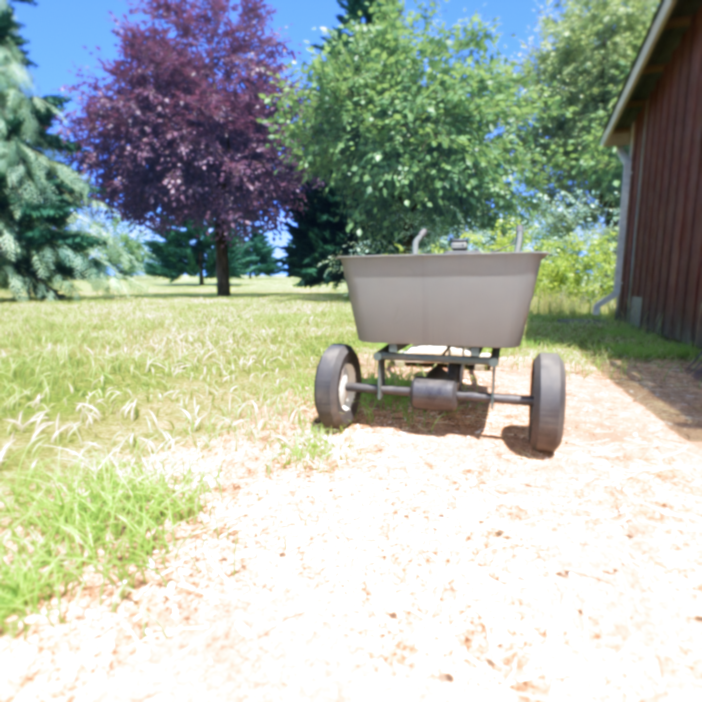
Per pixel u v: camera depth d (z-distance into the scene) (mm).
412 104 9684
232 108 15409
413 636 714
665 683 630
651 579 850
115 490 1110
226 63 16995
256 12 16998
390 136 10528
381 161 10605
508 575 863
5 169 12795
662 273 4475
